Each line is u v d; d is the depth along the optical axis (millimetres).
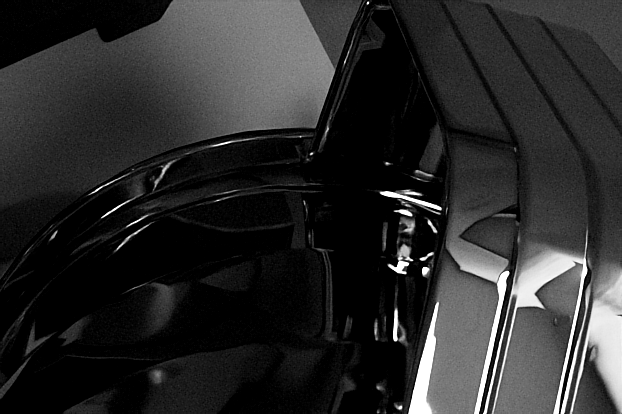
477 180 127
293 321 175
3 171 445
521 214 126
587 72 166
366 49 202
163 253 202
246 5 478
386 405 158
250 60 475
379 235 201
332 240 198
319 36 482
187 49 469
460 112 136
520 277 125
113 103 459
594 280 126
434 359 123
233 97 471
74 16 402
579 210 128
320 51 483
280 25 480
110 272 205
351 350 168
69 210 227
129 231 215
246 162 222
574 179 131
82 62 458
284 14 481
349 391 160
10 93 449
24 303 222
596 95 156
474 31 169
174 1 471
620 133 145
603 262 127
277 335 172
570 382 125
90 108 456
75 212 227
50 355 192
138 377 170
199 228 205
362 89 207
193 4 472
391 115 209
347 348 169
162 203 218
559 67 164
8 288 230
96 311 193
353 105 209
